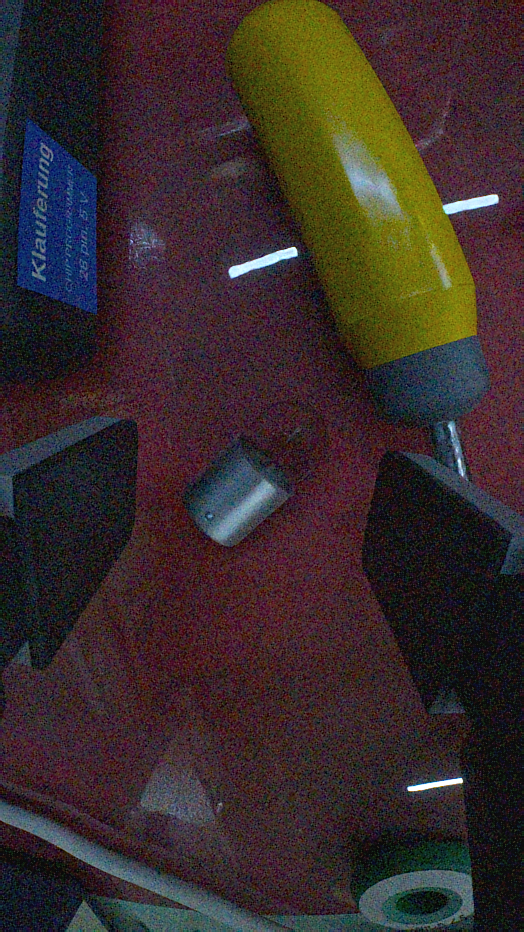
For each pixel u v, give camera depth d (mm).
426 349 58
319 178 57
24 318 62
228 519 74
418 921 79
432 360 58
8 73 53
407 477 55
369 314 60
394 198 54
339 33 51
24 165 58
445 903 78
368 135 53
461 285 55
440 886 76
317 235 62
